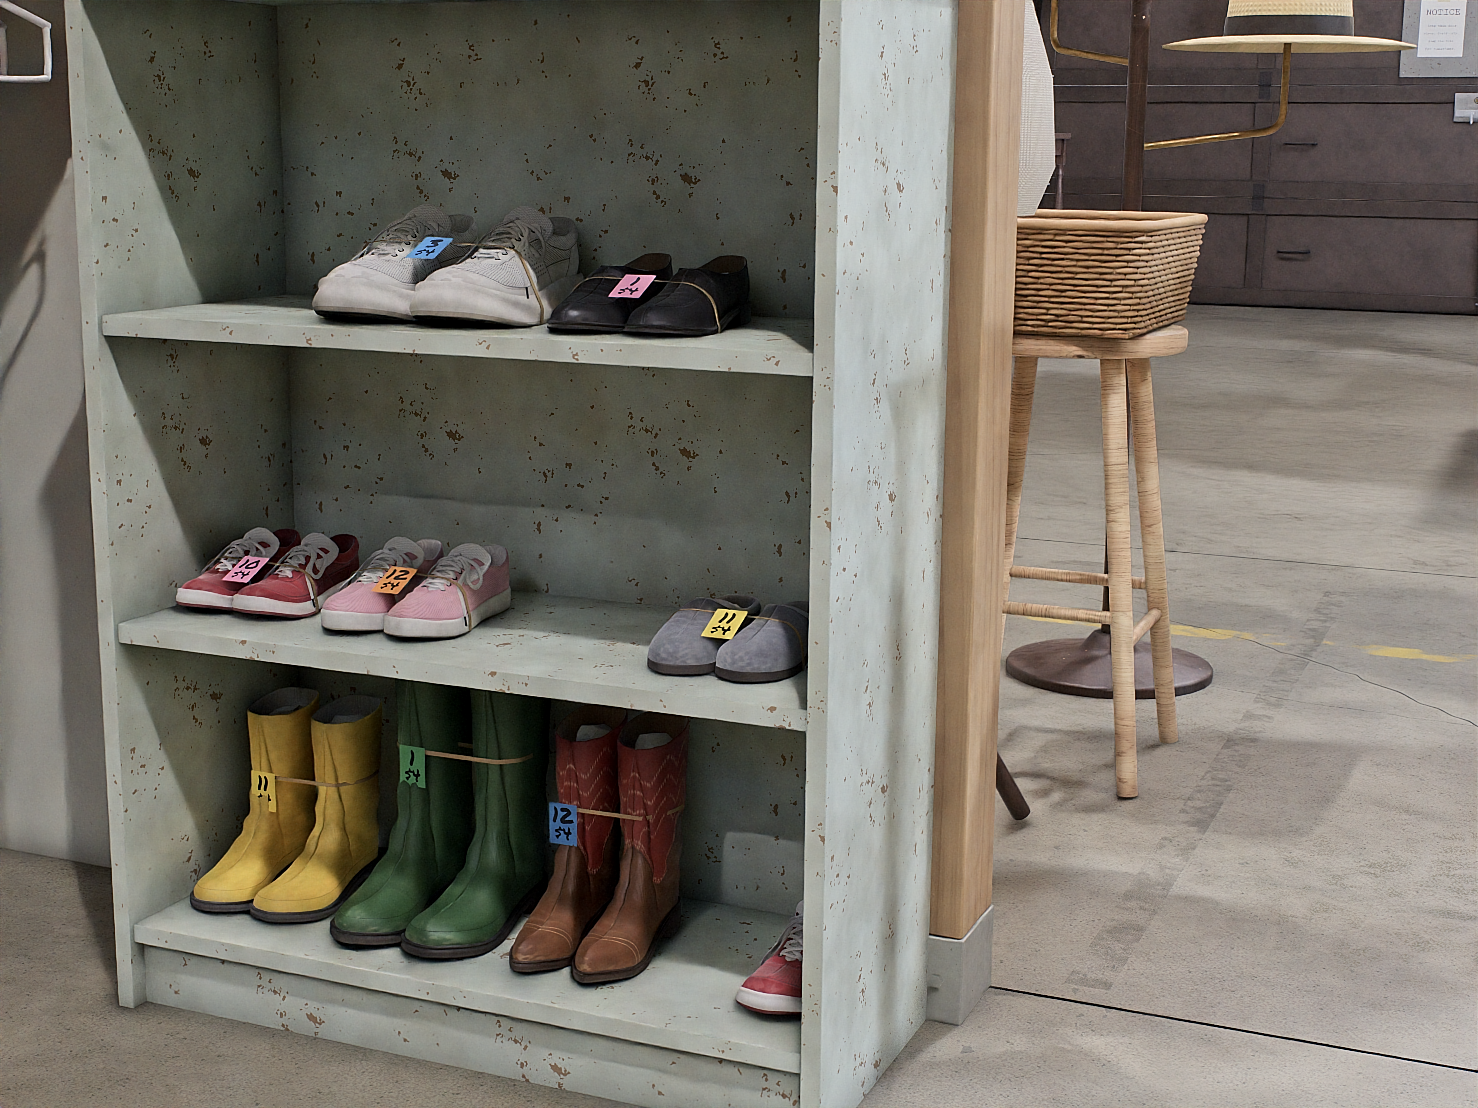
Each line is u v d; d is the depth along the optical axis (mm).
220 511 2120
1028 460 5631
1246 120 10766
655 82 1981
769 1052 1785
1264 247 10848
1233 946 2248
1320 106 10607
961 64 1864
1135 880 2446
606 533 2093
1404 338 9249
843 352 1654
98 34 1888
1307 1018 2065
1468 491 5202
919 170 1794
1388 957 2222
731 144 1962
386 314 1843
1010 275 1973
